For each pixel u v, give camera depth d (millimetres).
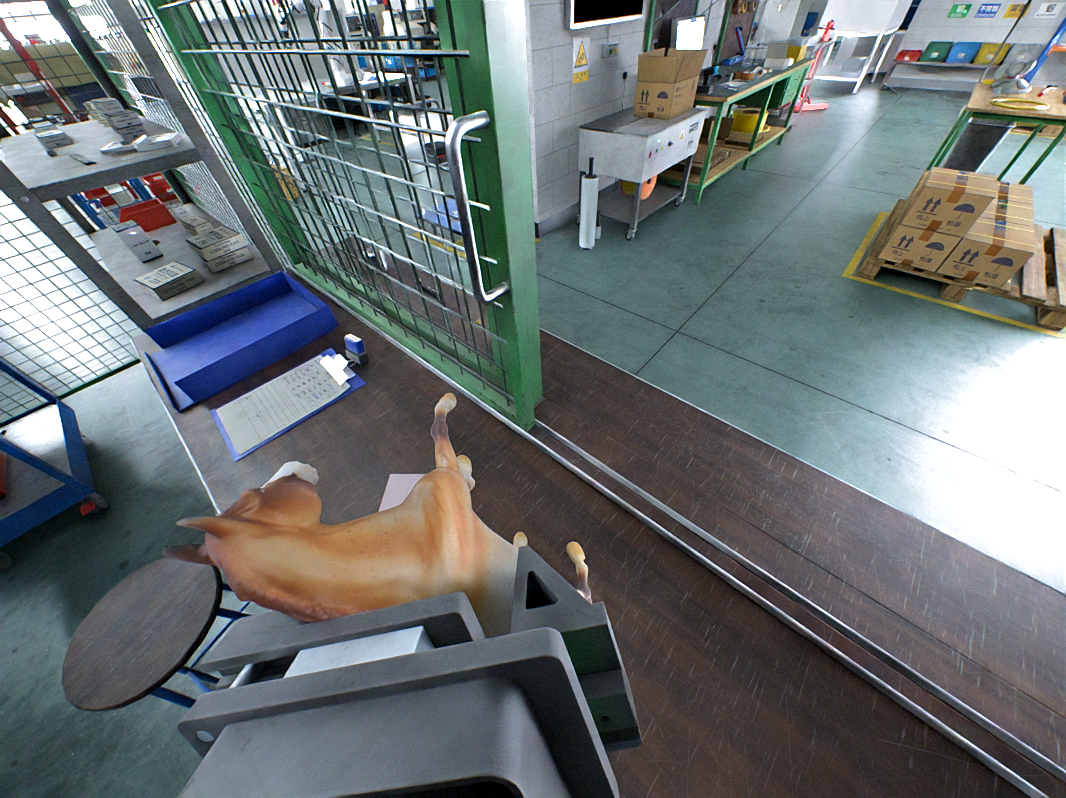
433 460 599
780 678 387
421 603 109
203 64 757
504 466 584
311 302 912
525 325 469
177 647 756
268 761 83
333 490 572
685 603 440
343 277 952
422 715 82
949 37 5887
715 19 3597
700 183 3304
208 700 99
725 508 518
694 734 362
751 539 486
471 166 363
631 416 637
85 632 783
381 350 798
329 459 612
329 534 126
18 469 1517
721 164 3641
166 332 826
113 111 1094
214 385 725
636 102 2771
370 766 76
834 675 386
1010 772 319
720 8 3573
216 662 112
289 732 88
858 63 6353
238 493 577
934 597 428
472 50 277
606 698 112
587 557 483
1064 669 376
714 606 436
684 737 361
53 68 4565
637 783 341
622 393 675
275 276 938
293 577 111
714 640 414
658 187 3412
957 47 5645
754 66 3774
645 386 683
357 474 589
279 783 78
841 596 435
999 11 5457
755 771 342
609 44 2653
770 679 387
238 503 118
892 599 430
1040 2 5197
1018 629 402
